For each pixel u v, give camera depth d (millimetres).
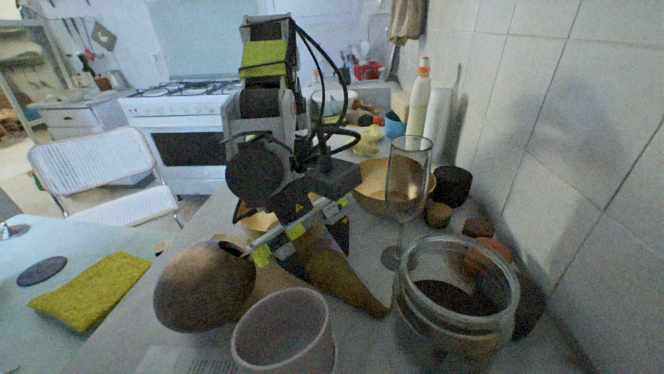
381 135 868
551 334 323
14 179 2788
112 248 729
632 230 241
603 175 270
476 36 561
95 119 2046
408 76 1327
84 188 1411
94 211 1400
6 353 497
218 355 321
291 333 297
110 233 785
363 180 609
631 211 242
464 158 624
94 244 746
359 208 562
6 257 719
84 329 490
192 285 292
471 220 448
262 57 368
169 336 345
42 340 515
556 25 334
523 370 292
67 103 1977
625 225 247
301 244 423
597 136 277
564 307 321
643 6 232
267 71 355
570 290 312
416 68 1143
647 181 229
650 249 227
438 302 275
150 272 439
